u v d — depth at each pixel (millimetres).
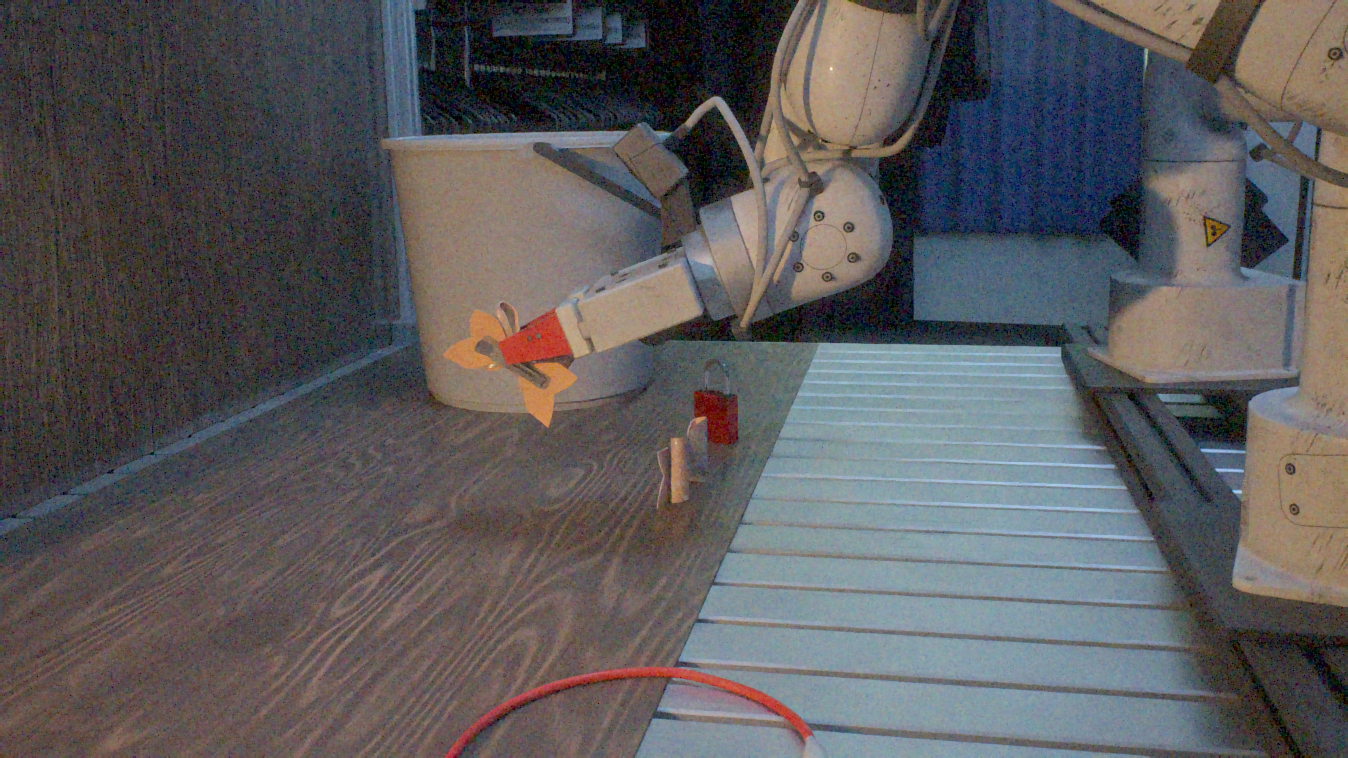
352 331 1382
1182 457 812
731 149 3598
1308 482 562
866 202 726
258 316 1187
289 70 1236
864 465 947
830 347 1410
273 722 559
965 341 5075
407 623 664
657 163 740
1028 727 546
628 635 643
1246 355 999
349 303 1374
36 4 885
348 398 1194
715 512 836
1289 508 572
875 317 4181
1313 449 558
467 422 1092
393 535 803
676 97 4165
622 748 530
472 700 576
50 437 907
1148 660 608
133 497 896
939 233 5040
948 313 5087
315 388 1240
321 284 1309
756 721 562
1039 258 4924
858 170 740
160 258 1033
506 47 3136
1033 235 4916
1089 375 1027
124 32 982
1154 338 1012
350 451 1006
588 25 3288
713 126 3549
